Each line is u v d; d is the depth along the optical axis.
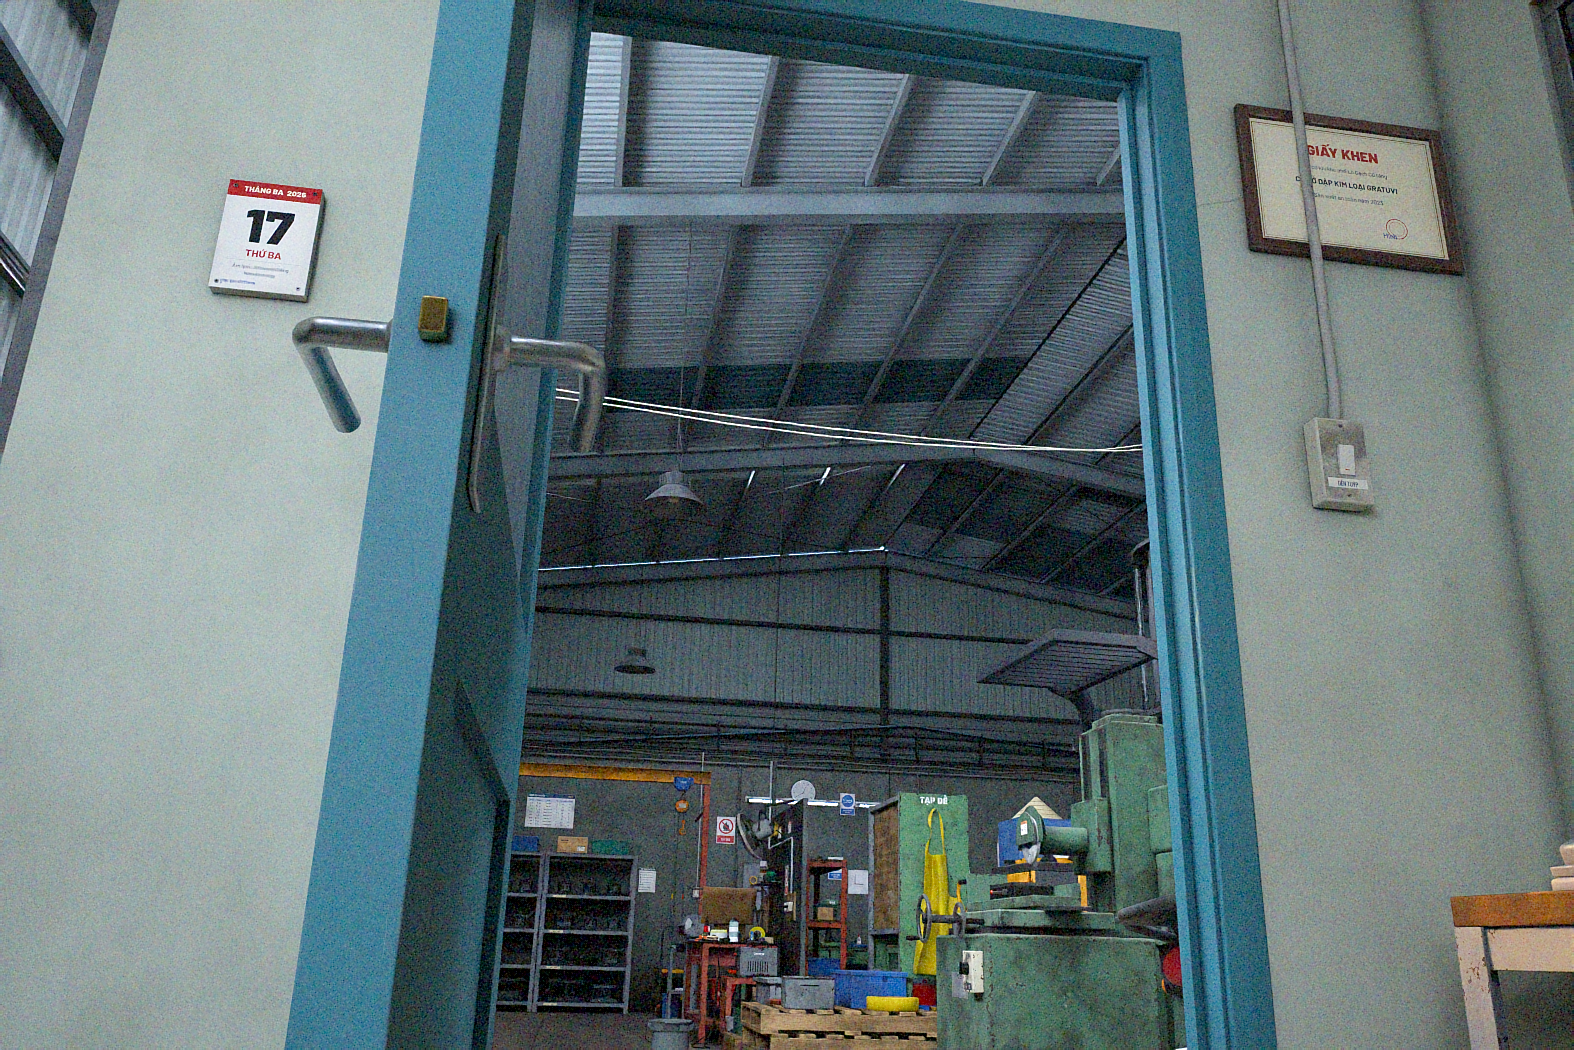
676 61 7.385
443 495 0.586
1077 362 11.980
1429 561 1.655
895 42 1.839
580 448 0.785
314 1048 0.502
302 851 1.313
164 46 1.596
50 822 1.282
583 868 15.545
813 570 17.271
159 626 1.363
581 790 15.848
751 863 15.881
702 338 10.865
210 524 1.408
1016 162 8.800
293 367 1.484
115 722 1.324
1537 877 1.533
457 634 0.648
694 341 10.903
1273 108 1.849
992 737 17.045
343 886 0.524
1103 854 4.761
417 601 0.568
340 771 0.538
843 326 10.967
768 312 10.541
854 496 15.427
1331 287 1.776
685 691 16.593
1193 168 1.805
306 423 1.465
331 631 1.391
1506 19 1.784
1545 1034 1.469
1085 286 10.823
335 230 1.551
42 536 1.374
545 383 1.424
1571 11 1.691
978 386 12.574
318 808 1.329
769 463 13.229
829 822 16.230
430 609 0.567
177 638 1.362
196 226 1.523
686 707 16.489
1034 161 8.812
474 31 0.672
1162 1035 4.507
